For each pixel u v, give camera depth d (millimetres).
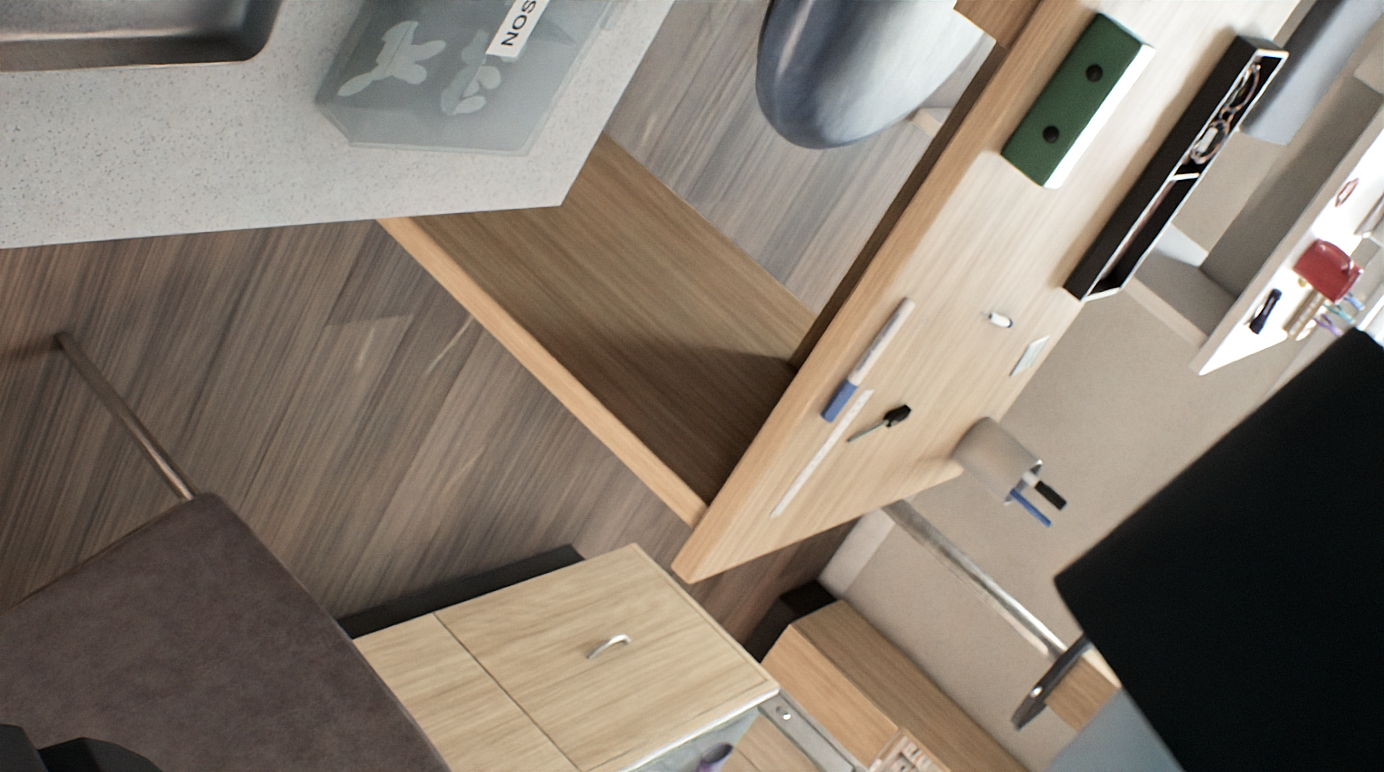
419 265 2308
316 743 1571
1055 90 1366
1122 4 1374
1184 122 1722
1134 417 4408
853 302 1447
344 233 2129
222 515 1714
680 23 2369
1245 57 1674
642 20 552
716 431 1739
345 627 2854
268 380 2226
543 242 1898
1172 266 3183
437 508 2859
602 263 1930
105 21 378
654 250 2032
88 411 1983
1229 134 1813
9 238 407
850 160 3120
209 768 1536
